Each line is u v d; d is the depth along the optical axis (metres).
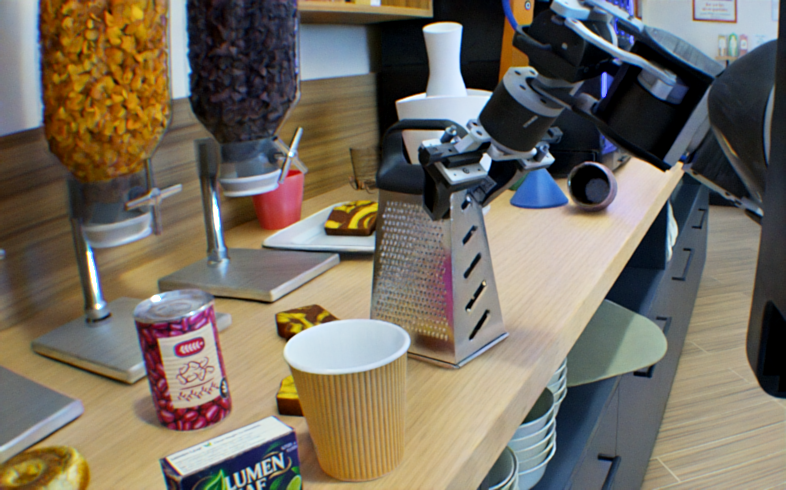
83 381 0.594
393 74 1.616
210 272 0.885
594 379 1.199
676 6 5.664
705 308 3.358
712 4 5.546
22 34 0.696
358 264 0.964
